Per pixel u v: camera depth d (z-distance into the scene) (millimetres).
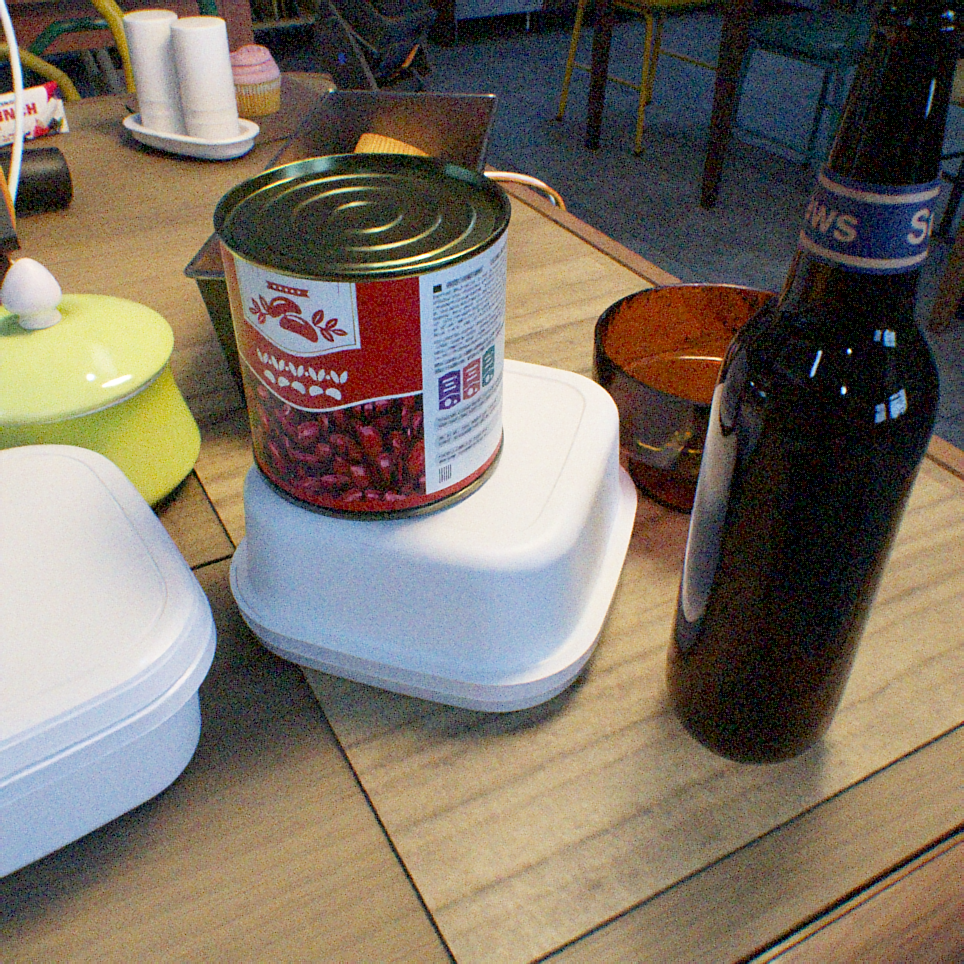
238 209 314
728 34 2511
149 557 318
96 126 914
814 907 293
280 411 312
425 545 321
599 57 3012
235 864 305
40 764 268
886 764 333
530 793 323
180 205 752
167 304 616
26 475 353
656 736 341
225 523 436
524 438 367
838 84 2416
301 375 297
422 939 285
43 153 720
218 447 484
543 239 699
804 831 314
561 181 2963
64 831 300
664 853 305
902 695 356
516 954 279
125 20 798
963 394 1973
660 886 296
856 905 295
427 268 276
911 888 298
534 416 378
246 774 332
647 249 2553
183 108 843
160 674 285
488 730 344
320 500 327
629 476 421
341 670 355
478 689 336
